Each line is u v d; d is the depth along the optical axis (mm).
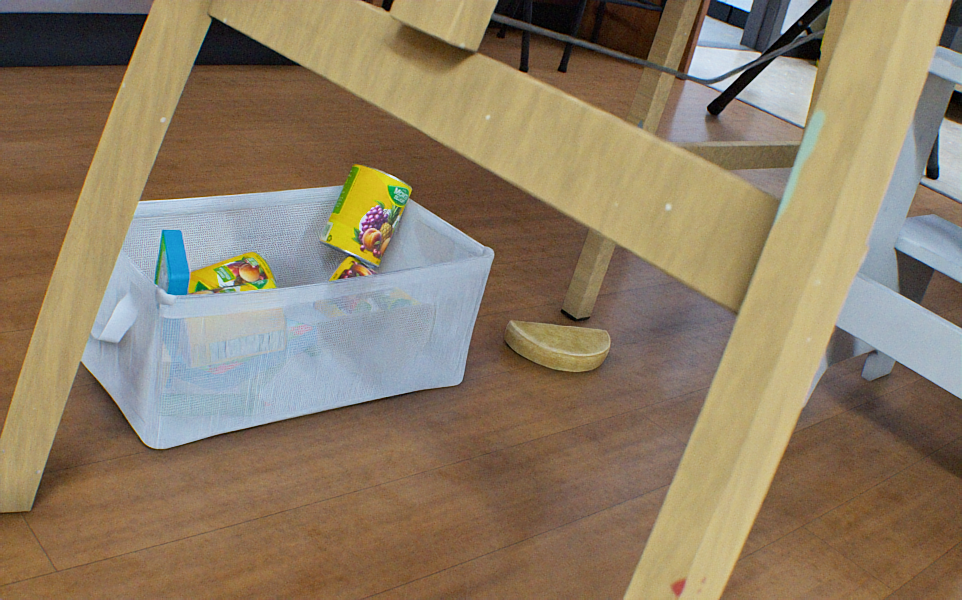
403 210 1285
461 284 1247
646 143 462
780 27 4449
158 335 932
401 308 1163
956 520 1206
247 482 974
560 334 1352
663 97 1331
